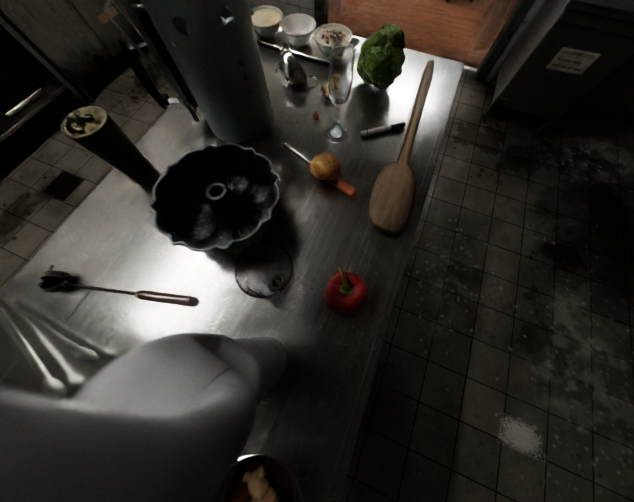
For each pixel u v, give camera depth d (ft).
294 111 2.202
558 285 4.293
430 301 4.180
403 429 3.485
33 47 4.874
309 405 1.336
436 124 2.145
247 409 0.494
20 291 1.572
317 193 1.865
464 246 4.573
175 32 1.295
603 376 3.749
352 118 2.170
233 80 1.575
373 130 2.047
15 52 5.325
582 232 4.691
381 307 1.539
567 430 3.486
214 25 1.290
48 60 5.085
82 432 0.175
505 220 4.787
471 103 6.044
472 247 4.565
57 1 4.835
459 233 4.676
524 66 4.659
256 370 0.828
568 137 5.623
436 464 3.335
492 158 5.380
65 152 5.413
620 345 3.920
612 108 5.830
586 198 4.987
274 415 1.318
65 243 1.701
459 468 3.319
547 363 3.817
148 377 0.467
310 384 1.375
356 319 1.511
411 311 4.115
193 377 0.498
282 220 1.775
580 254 4.518
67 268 1.632
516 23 5.169
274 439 1.278
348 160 1.989
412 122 2.037
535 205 4.920
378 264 1.648
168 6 1.186
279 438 1.280
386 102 2.250
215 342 0.768
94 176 5.165
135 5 1.362
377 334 1.478
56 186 5.095
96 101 6.036
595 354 3.868
